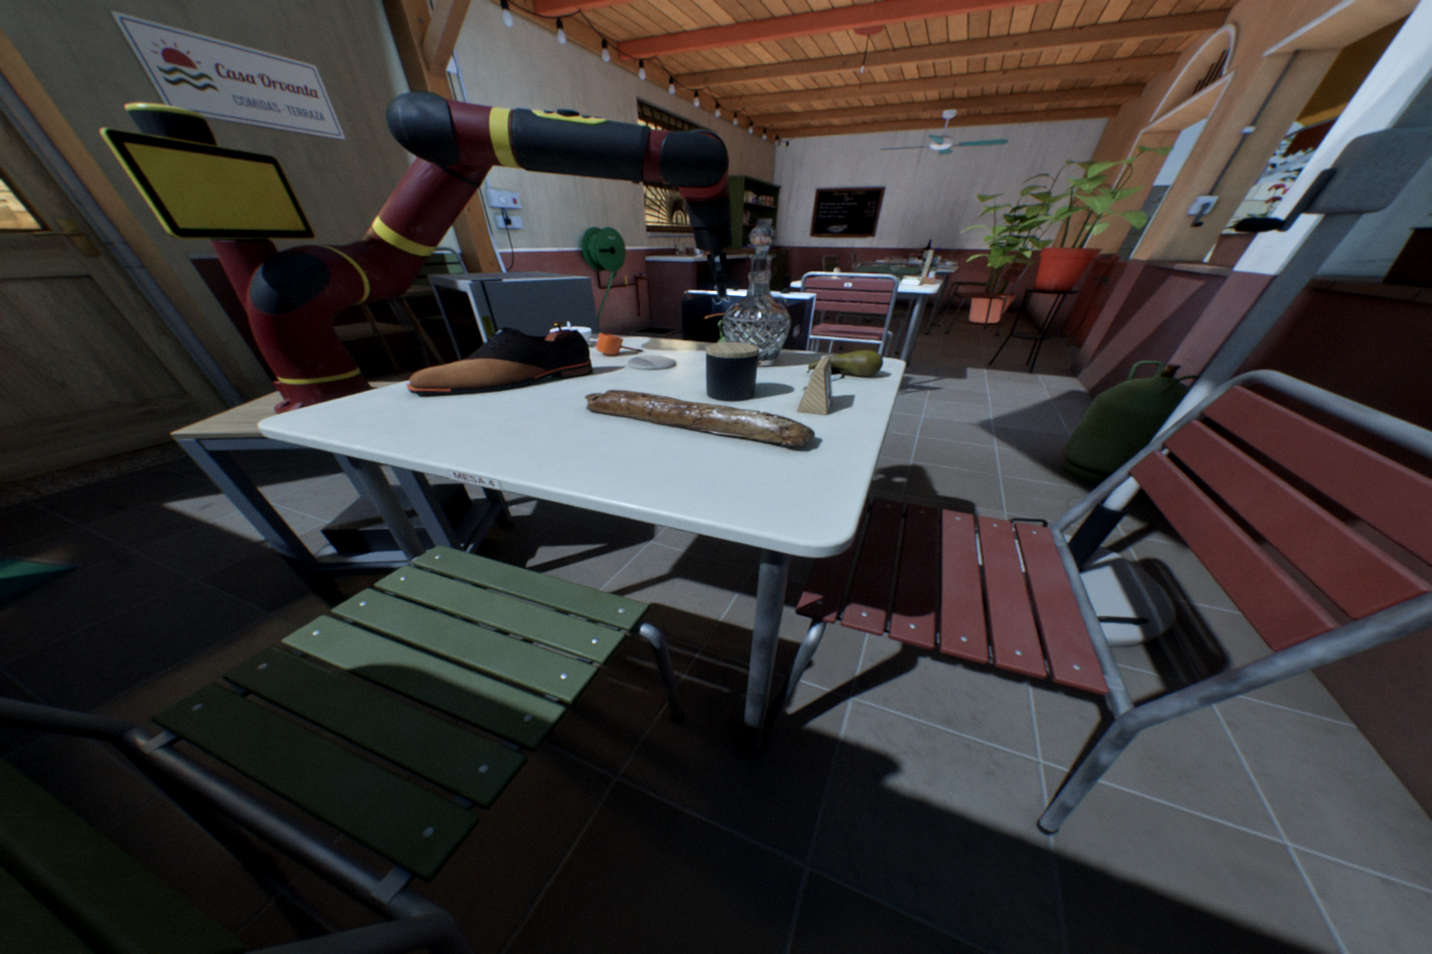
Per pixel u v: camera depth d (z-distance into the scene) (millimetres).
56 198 1630
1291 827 744
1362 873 691
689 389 792
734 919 637
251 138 1832
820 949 611
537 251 3221
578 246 3553
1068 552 807
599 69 3233
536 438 593
